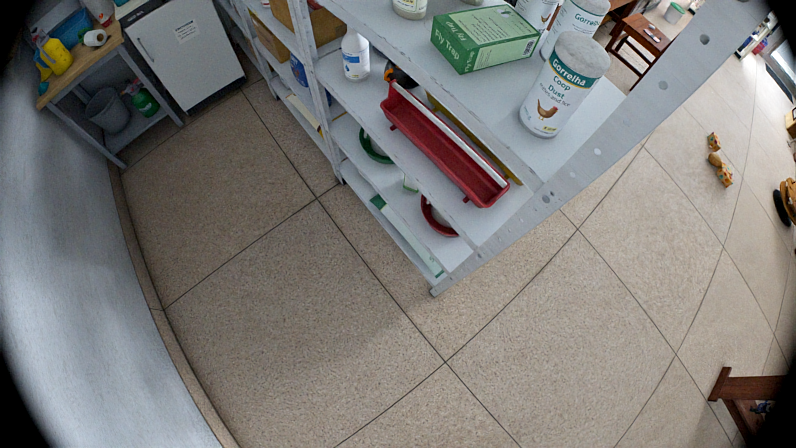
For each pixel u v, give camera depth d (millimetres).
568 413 1152
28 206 658
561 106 330
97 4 966
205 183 1517
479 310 1338
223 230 1422
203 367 1163
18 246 548
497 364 1245
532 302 1358
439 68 432
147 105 1423
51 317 573
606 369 1230
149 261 1330
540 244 1471
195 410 987
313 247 1416
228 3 1481
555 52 291
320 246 1420
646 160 1733
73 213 929
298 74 1147
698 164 1772
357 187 1379
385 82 822
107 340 776
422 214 1009
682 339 1277
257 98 1754
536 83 344
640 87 192
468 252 966
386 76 767
